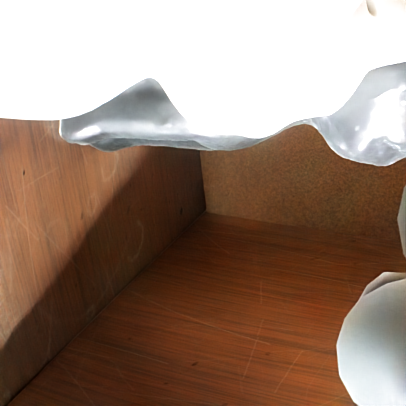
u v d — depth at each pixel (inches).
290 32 3.77
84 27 4.35
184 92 4.06
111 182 8.66
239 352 7.97
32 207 7.26
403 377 2.86
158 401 7.16
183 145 7.79
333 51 3.97
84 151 8.07
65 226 7.85
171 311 8.63
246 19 3.68
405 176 9.83
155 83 7.21
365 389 2.93
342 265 9.67
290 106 4.01
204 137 7.20
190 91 4.02
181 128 7.13
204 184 10.78
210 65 3.86
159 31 4.09
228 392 7.35
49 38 4.35
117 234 8.89
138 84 7.28
